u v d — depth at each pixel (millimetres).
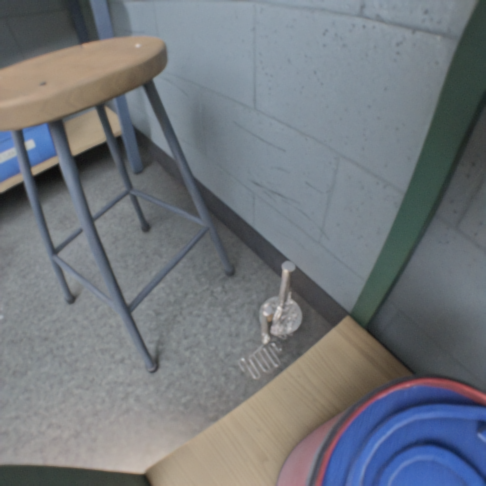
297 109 508
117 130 1100
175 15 641
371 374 472
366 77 367
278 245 792
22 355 687
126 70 333
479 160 294
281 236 759
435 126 269
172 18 658
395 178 415
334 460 186
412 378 214
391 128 379
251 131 650
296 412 438
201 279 864
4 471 151
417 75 307
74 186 398
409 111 343
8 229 1032
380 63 338
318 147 516
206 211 684
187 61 710
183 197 1113
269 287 841
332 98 436
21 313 778
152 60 366
